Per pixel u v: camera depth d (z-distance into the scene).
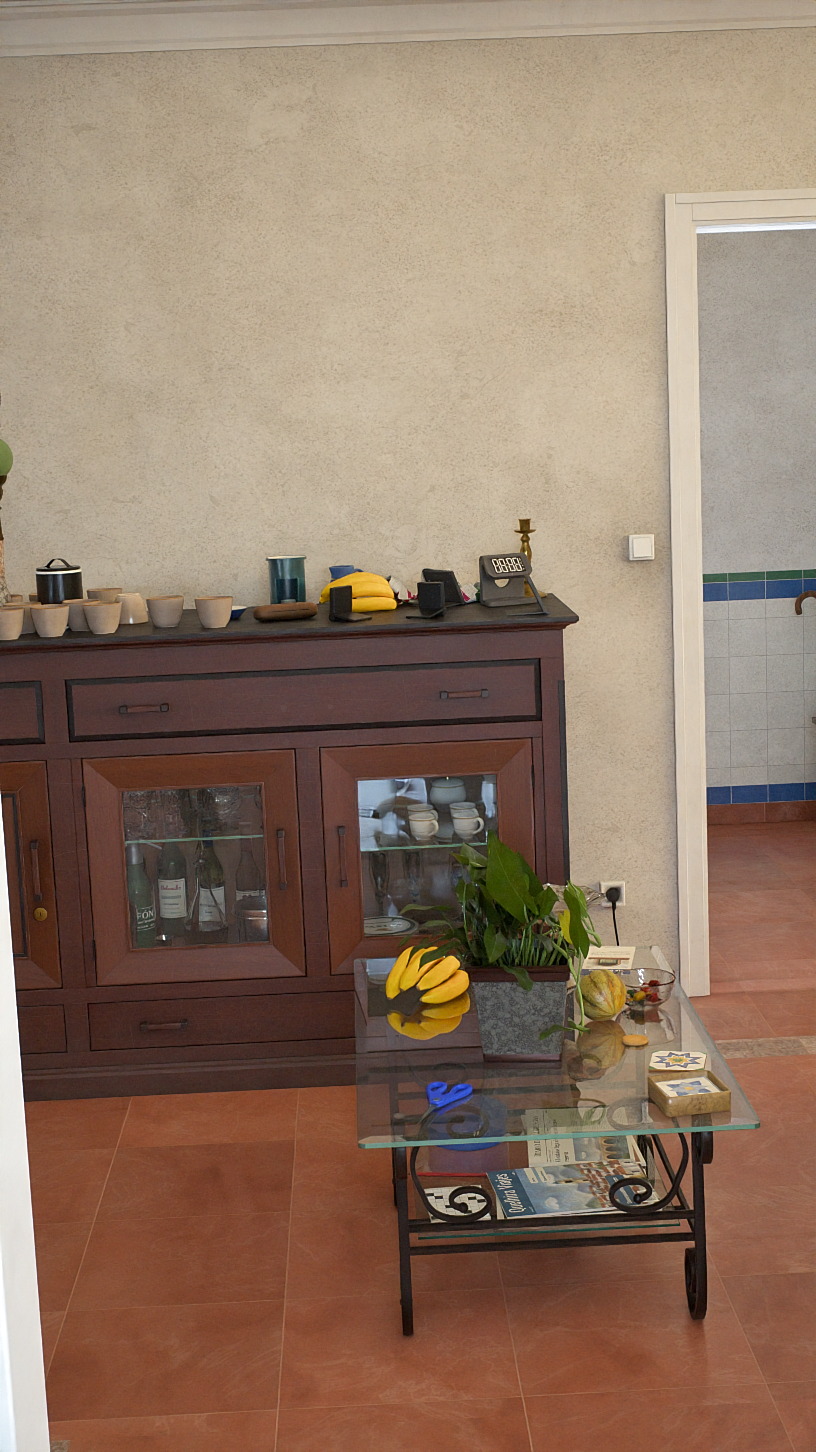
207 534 5.067
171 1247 3.835
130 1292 3.645
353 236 4.961
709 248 7.072
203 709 4.575
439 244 4.971
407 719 4.594
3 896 0.761
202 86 4.893
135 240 4.946
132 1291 3.649
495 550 5.097
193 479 5.044
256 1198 4.057
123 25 4.831
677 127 4.944
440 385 5.026
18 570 5.067
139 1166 4.257
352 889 4.662
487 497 5.075
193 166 4.922
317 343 5.000
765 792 7.392
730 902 6.257
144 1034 4.694
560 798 4.634
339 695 4.580
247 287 4.973
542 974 3.425
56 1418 3.196
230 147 4.918
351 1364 3.335
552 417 5.048
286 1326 3.484
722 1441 3.041
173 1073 4.693
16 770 4.586
